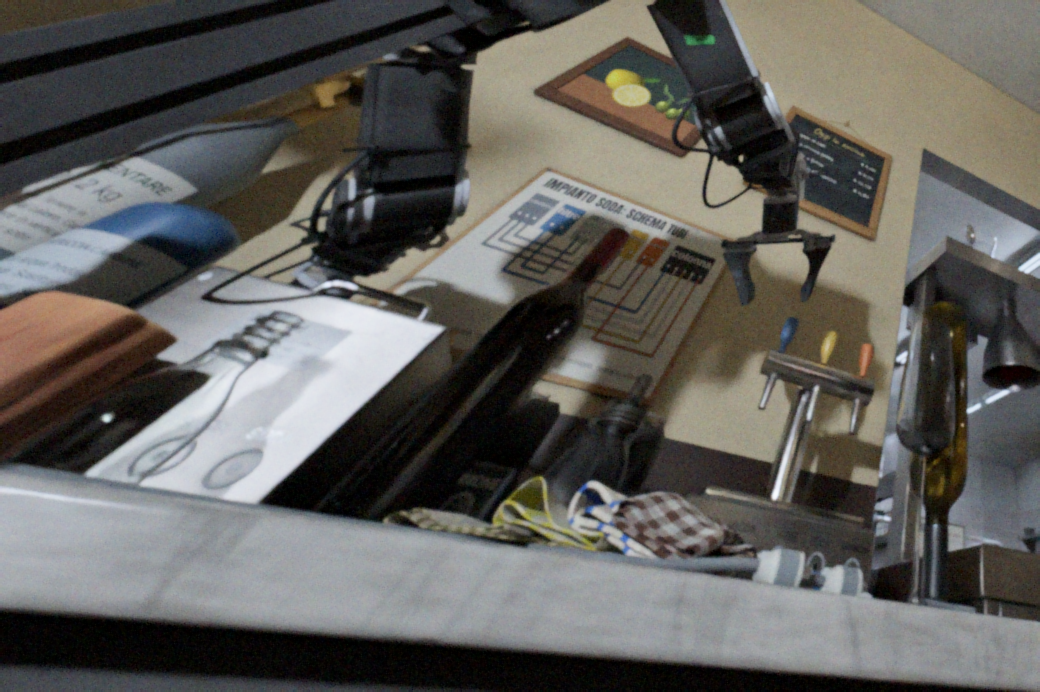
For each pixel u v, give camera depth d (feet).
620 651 0.658
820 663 0.763
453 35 1.250
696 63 1.270
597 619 0.665
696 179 3.236
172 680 0.536
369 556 0.597
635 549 0.857
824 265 3.347
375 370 1.241
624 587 0.700
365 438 1.273
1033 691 0.910
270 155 1.816
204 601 0.519
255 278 1.234
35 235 1.323
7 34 0.563
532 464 1.843
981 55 7.856
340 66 0.836
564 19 1.158
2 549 0.480
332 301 1.284
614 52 3.564
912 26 7.573
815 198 3.716
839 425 2.623
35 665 0.503
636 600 0.698
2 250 1.278
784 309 2.928
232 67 0.720
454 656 0.647
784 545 1.515
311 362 1.188
